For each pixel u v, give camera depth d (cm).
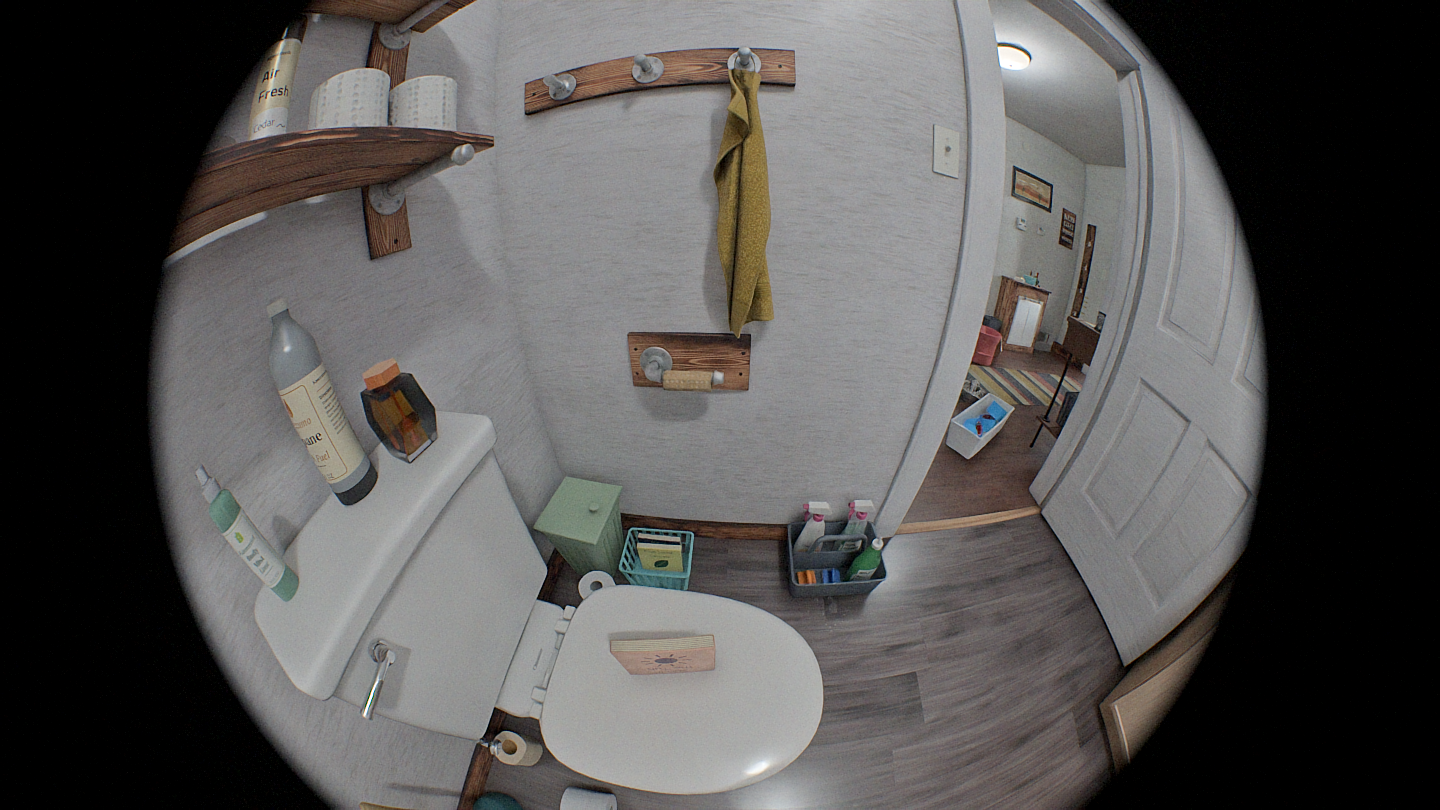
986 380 213.9
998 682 49.8
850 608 85.8
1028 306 246.2
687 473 99.6
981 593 79.0
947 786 28.2
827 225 61.6
